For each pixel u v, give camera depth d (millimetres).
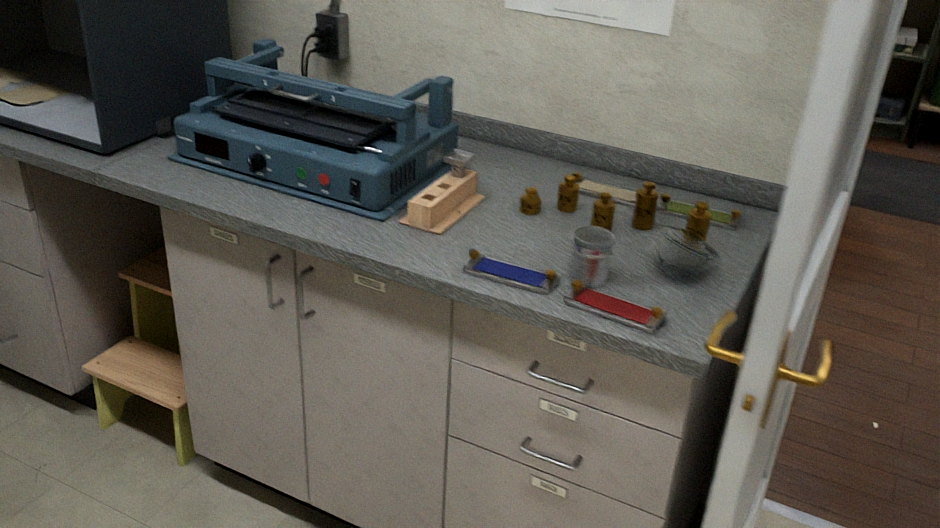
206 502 2364
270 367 2075
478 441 1856
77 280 2466
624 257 1771
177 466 2476
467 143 2252
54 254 2371
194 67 2255
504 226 1865
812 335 3187
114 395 2589
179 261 2067
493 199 1976
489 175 2087
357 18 2311
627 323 1556
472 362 1769
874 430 2741
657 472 1667
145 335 2638
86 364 2501
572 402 1691
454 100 2278
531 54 2122
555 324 1581
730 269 1747
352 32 2336
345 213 1886
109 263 2556
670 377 1562
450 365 1811
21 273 2407
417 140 1941
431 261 1724
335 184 1886
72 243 2415
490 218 1895
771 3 1822
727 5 1864
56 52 2654
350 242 1776
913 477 2566
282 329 1998
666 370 1560
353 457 2073
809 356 3072
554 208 1950
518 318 1615
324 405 2042
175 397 2393
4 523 2272
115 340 2660
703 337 1536
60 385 2562
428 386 1856
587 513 1796
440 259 1732
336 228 1825
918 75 4999
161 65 2154
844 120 1078
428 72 2279
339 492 2155
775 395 1430
